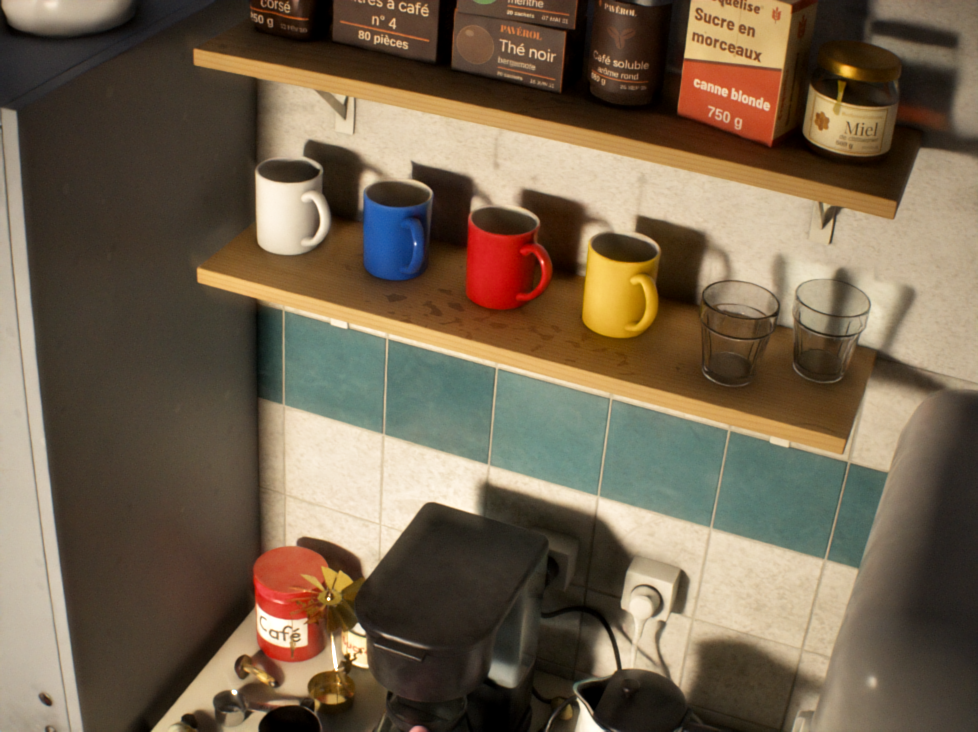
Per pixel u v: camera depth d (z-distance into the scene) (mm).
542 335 1684
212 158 1804
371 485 2087
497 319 1708
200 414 1941
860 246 1658
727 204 1698
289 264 1787
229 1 1741
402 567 1794
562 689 2095
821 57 1456
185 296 1827
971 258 1612
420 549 1825
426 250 1770
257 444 2129
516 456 1970
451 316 1707
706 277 1750
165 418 1854
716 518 1896
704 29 1484
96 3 1573
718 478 1868
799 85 1493
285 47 1644
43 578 1716
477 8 1555
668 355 1665
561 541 1984
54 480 1641
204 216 1822
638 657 2049
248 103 1853
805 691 1968
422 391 1980
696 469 1874
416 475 2049
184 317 1838
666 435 1868
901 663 847
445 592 1760
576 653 2089
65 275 1566
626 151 1491
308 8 1640
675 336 1701
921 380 1701
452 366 1943
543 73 1567
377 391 2008
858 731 871
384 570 1787
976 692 832
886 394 1726
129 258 1682
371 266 1767
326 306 1719
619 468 1917
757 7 1438
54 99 1465
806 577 1884
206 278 1768
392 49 1634
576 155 1742
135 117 1617
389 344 1965
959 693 835
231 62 1618
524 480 1983
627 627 2032
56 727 1850
